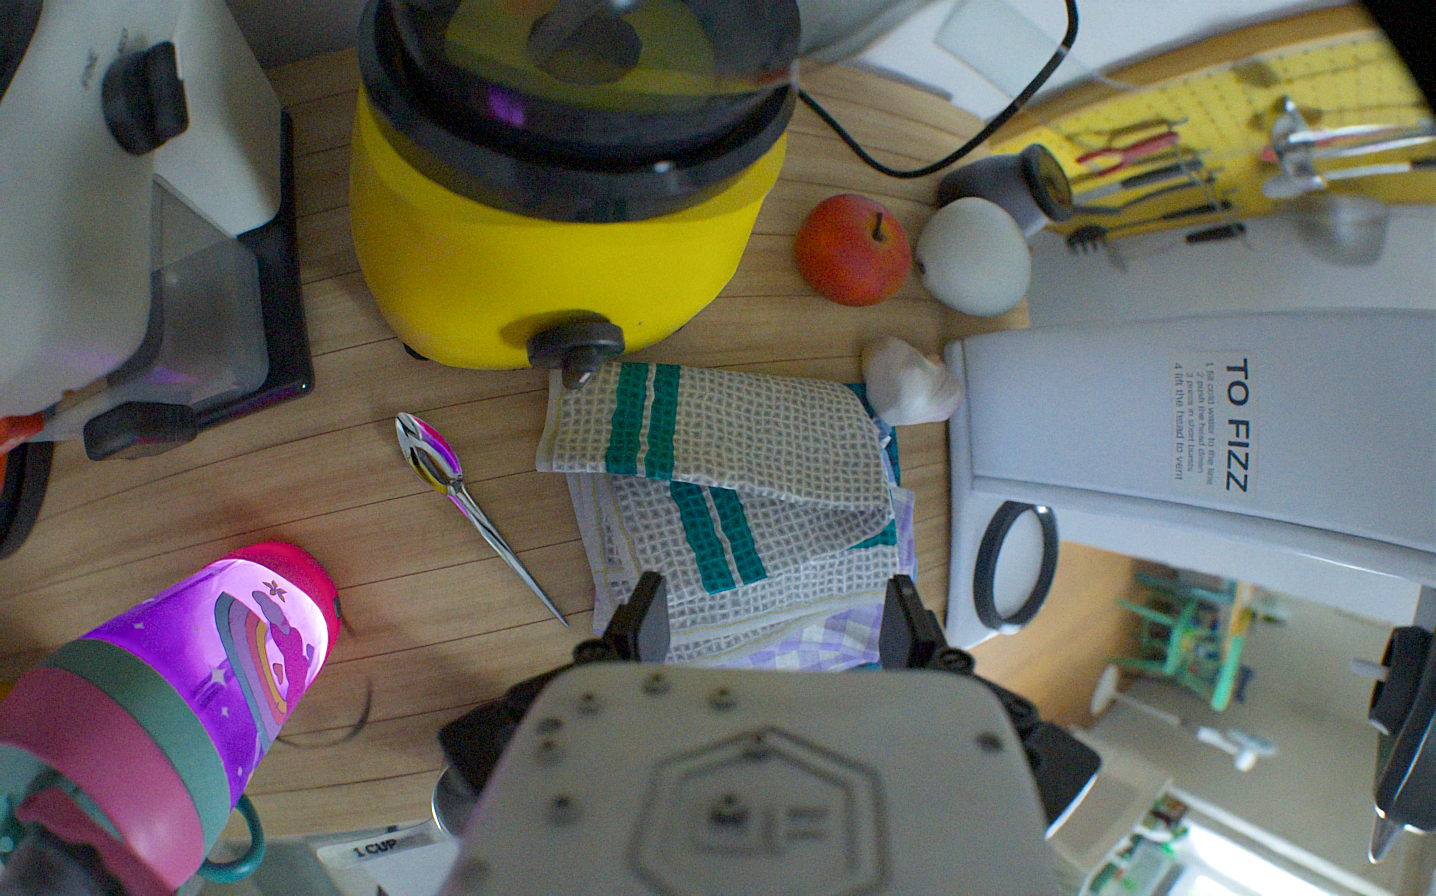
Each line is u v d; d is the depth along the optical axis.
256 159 0.132
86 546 0.175
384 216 0.115
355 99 0.188
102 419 0.106
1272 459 0.114
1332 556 0.086
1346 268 0.204
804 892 0.055
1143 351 0.173
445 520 0.245
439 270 0.131
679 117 0.087
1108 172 0.329
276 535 0.217
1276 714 1.558
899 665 0.134
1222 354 0.130
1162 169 0.293
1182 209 0.369
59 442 0.160
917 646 0.124
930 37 0.236
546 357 0.171
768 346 0.283
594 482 0.246
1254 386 0.117
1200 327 0.138
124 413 0.109
